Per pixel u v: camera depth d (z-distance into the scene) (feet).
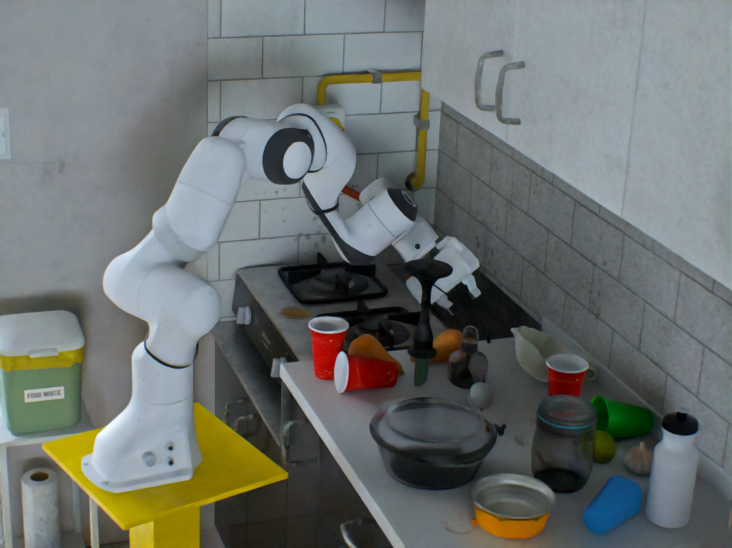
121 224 10.610
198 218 7.912
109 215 10.552
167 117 10.431
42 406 9.822
